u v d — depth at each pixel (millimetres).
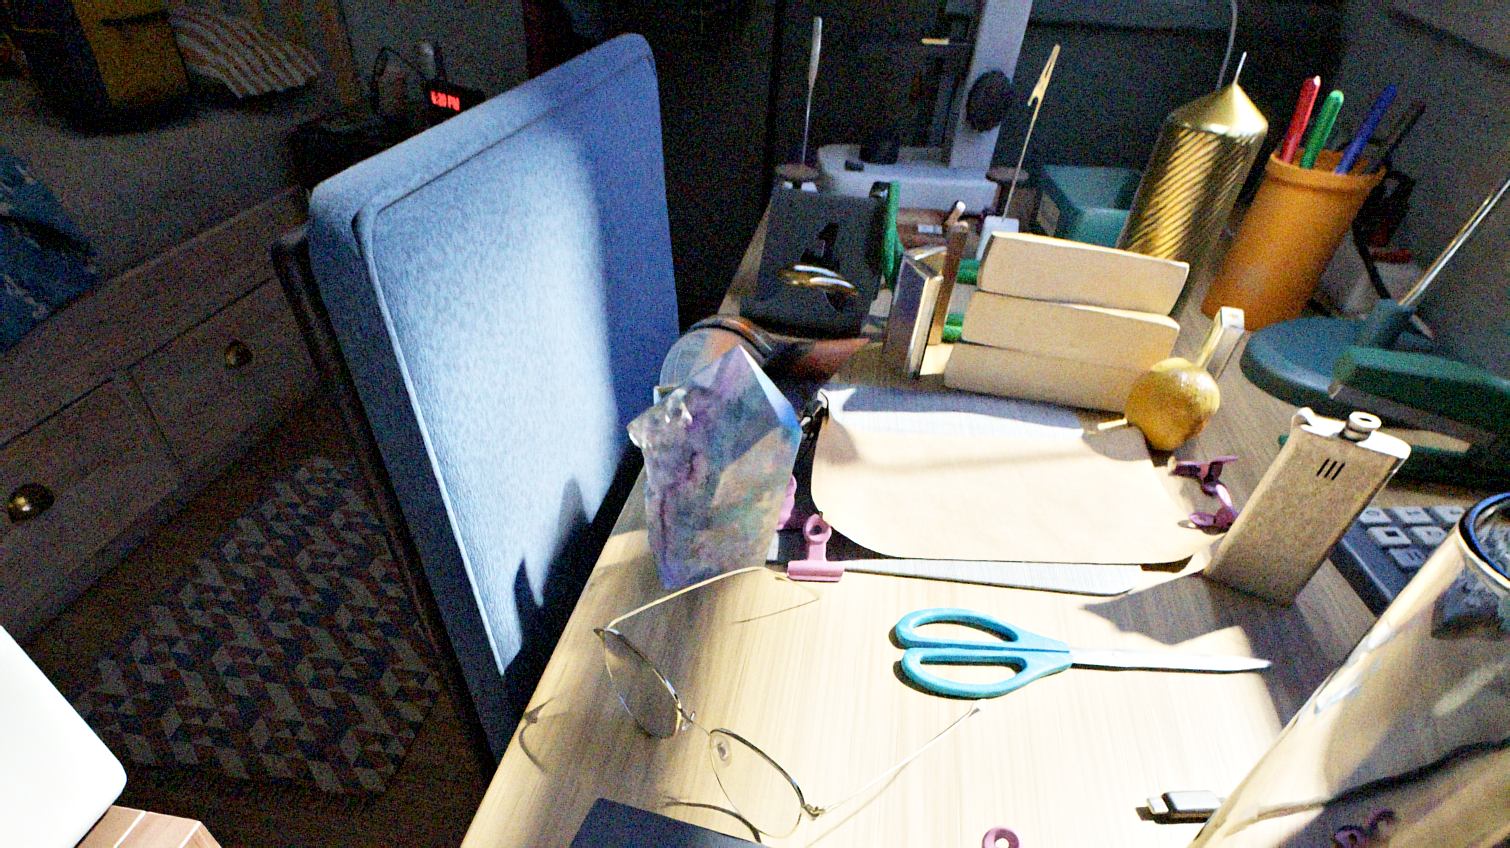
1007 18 744
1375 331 561
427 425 346
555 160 407
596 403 500
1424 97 732
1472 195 653
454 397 350
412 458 349
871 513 446
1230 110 503
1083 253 495
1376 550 427
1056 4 883
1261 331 606
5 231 1316
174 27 1765
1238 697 366
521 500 417
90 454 1507
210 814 1233
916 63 1874
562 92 418
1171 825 315
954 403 545
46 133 1623
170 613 1523
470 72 2043
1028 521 449
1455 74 694
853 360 591
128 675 1412
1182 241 546
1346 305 676
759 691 356
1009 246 490
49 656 1448
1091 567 424
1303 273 620
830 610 396
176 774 1282
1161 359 513
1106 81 930
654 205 545
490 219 357
